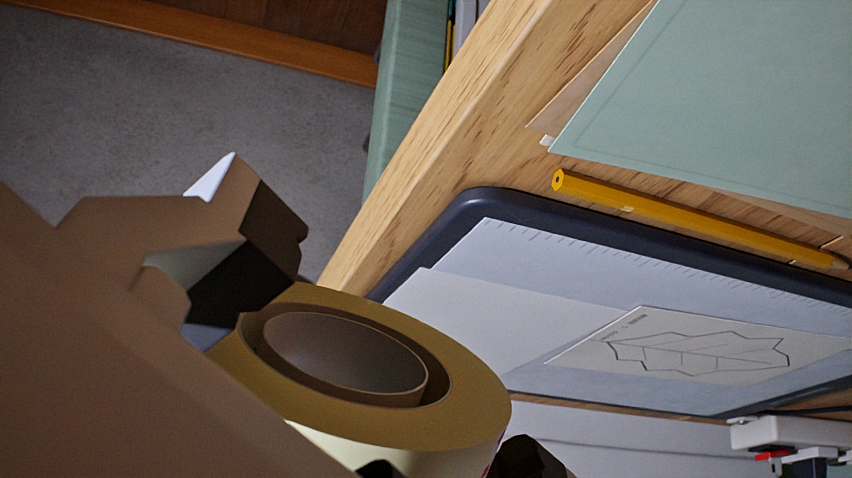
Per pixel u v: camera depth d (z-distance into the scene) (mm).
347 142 1243
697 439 695
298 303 124
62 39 1122
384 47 576
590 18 170
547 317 340
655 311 323
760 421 563
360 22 1239
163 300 61
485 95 202
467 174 243
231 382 51
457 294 319
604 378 439
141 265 61
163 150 1116
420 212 270
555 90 198
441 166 239
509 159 233
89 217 59
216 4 1206
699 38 169
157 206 69
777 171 222
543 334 364
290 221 93
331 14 1223
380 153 503
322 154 1217
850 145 204
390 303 335
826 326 336
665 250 267
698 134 207
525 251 275
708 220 252
